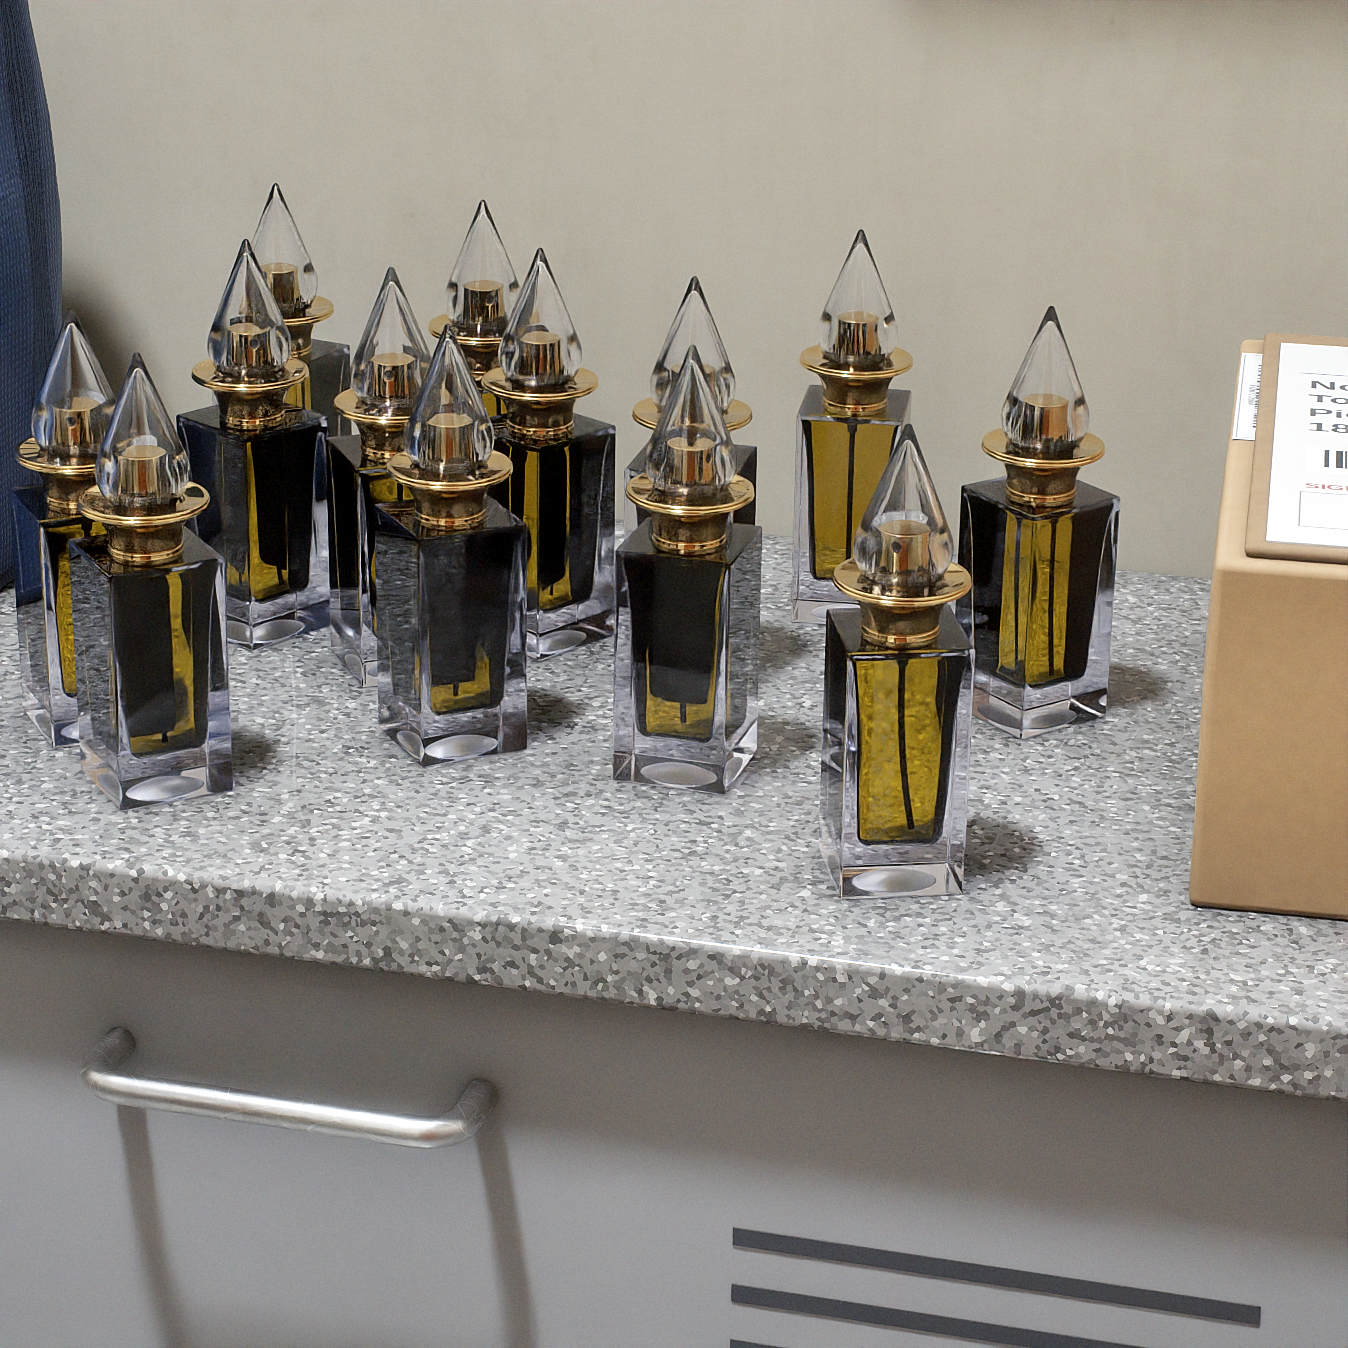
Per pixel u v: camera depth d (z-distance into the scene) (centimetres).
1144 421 124.9
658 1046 100.0
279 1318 107.2
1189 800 106.7
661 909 98.6
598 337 129.2
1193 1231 97.6
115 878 101.0
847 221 125.0
